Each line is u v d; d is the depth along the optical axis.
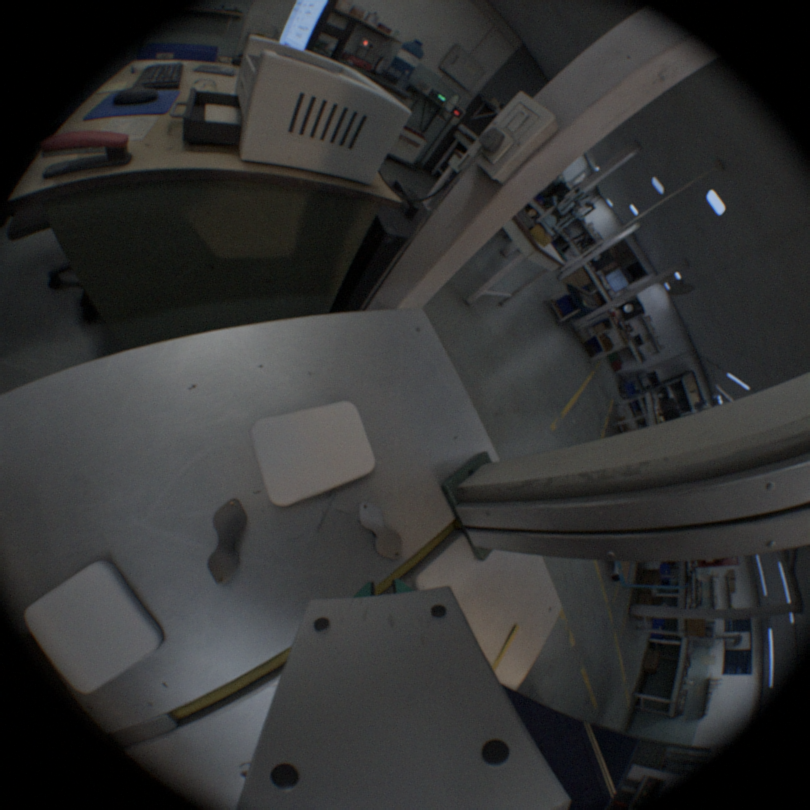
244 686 0.111
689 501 0.096
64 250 0.157
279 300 0.659
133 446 0.126
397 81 1.483
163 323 0.462
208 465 0.158
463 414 0.344
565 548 0.171
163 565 0.113
